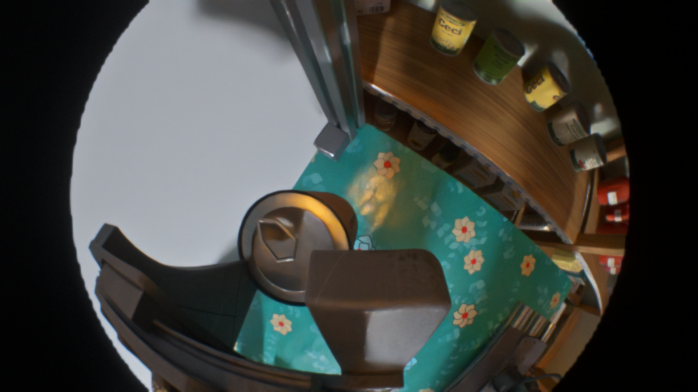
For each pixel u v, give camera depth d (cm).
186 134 10.8
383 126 67.9
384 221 31.9
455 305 29.6
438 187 31.6
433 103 34.2
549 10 10.8
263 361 31.6
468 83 33.8
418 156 32.2
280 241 12.3
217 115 12.5
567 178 30.0
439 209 31.3
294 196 12.2
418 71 34.9
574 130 22.9
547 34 18.3
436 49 34.7
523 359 22.3
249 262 12.5
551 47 20.4
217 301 9.0
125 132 6.2
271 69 14.3
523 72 32.8
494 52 25.5
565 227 29.3
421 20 35.9
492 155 32.4
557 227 30.5
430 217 31.3
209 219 17.9
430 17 35.9
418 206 31.6
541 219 51.9
